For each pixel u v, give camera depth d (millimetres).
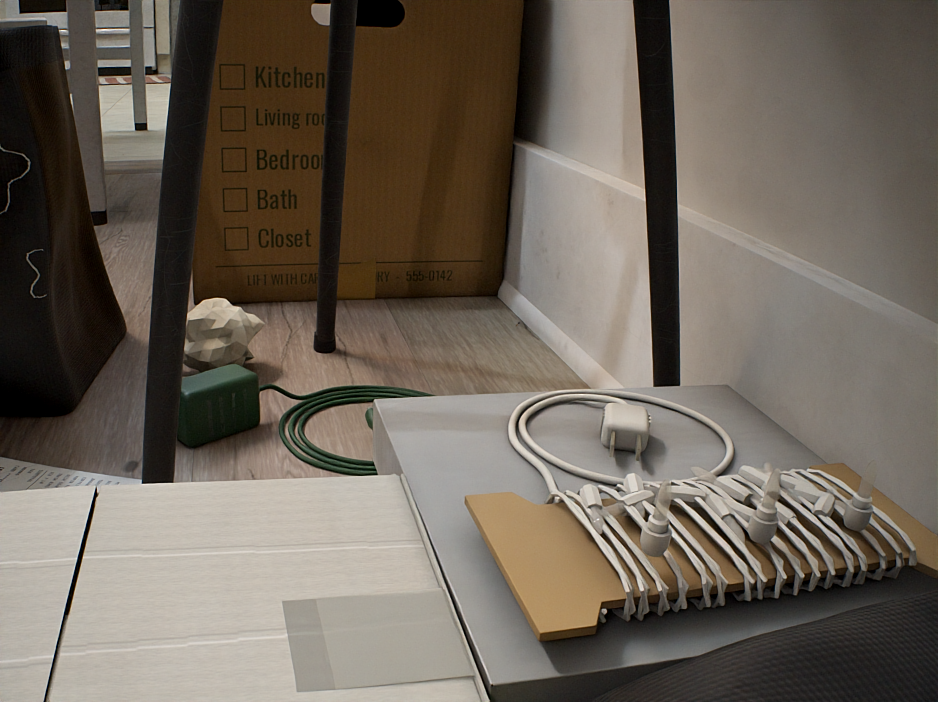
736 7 523
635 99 668
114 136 2047
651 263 518
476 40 812
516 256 901
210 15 375
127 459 570
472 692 271
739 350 523
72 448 579
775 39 489
